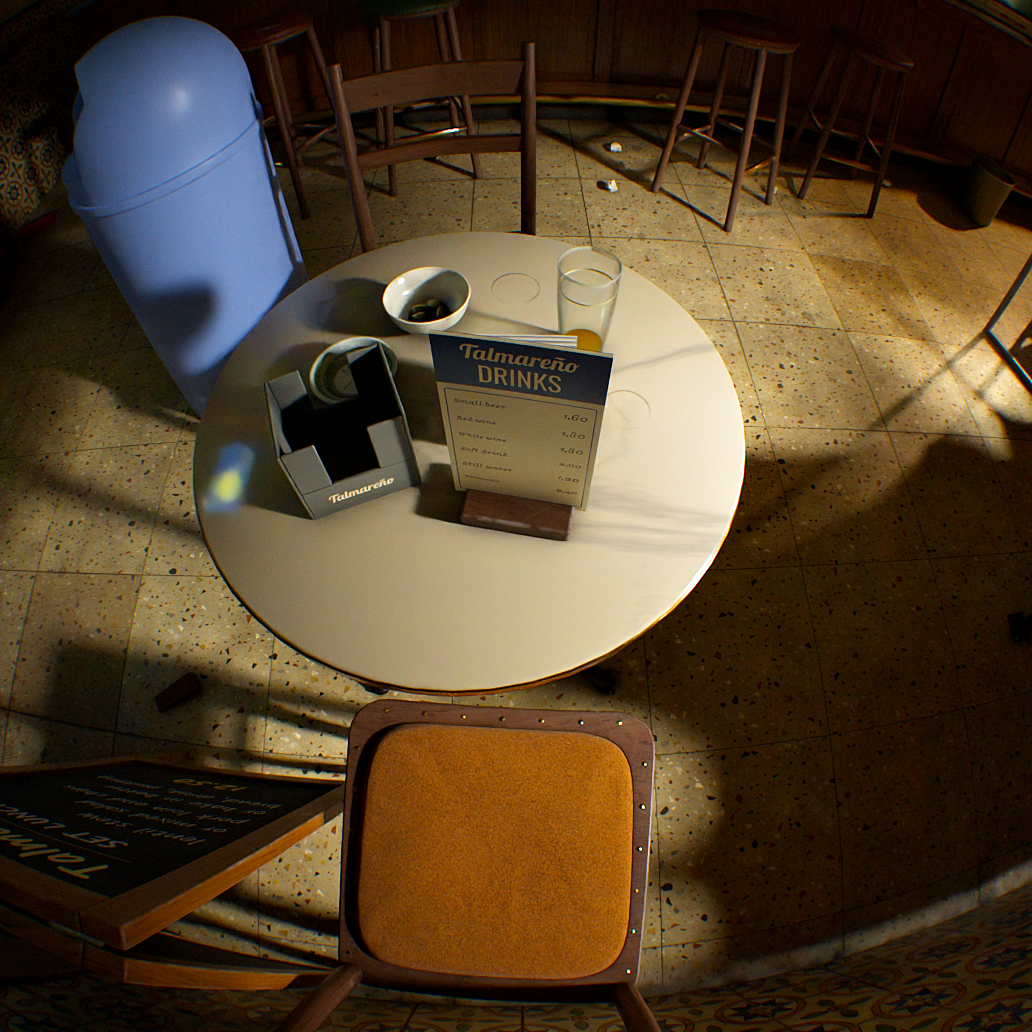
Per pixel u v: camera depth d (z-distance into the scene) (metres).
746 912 0.978
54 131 2.304
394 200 2.028
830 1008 0.646
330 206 2.029
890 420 1.545
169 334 1.213
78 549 1.360
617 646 0.507
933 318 1.777
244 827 0.611
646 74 2.121
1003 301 1.616
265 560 0.541
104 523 1.398
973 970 0.569
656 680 1.219
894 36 1.711
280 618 0.514
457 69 0.904
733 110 2.093
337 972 0.553
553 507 0.545
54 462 1.499
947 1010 0.471
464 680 0.490
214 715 1.174
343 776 1.124
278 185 1.184
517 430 0.462
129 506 1.422
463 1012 0.857
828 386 1.599
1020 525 1.379
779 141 1.782
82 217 0.927
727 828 1.066
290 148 1.748
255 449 0.601
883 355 1.670
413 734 0.732
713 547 0.545
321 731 1.167
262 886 1.004
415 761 0.714
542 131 2.293
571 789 0.696
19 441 1.545
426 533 0.554
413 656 0.500
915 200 2.197
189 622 1.274
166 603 1.295
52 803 0.529
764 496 1.424
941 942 0.775
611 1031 0.734
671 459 0.591
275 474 0.586
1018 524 1.381
